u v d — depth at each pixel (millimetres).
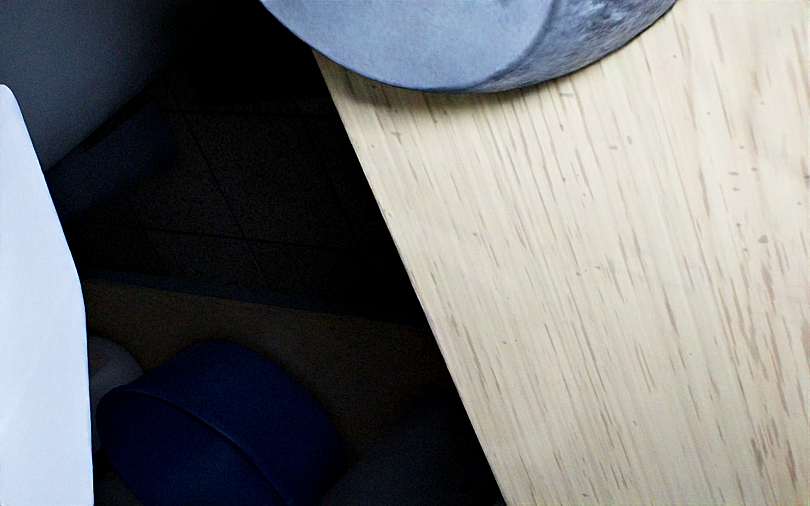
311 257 1844
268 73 1655
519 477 319
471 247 277
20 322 62
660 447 284
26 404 61
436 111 258
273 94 1675
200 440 2000
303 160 1723
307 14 205
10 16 1237
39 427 62
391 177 277
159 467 1971
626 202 247
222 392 1751
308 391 1817
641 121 233
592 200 251
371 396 1742
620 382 278
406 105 261
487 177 262
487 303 286
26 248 65
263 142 1744
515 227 266
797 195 225
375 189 282
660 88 227
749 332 250
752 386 259
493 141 255
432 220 278
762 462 271
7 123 65
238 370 1786
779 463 268
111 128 1908
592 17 184
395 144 270
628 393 279
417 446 1574
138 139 1808
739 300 247
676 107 227
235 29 1638
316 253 1832
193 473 1990
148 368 2017
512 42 187
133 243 2067
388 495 1515
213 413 1721
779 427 262
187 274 2040
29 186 67
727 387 263
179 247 2005
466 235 276
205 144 1814
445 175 268
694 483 286
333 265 1829
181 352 1865
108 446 1922
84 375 69
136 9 1333
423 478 1533
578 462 303
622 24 190
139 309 1922
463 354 301
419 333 1603
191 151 1840
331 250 1810
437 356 1612
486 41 189
